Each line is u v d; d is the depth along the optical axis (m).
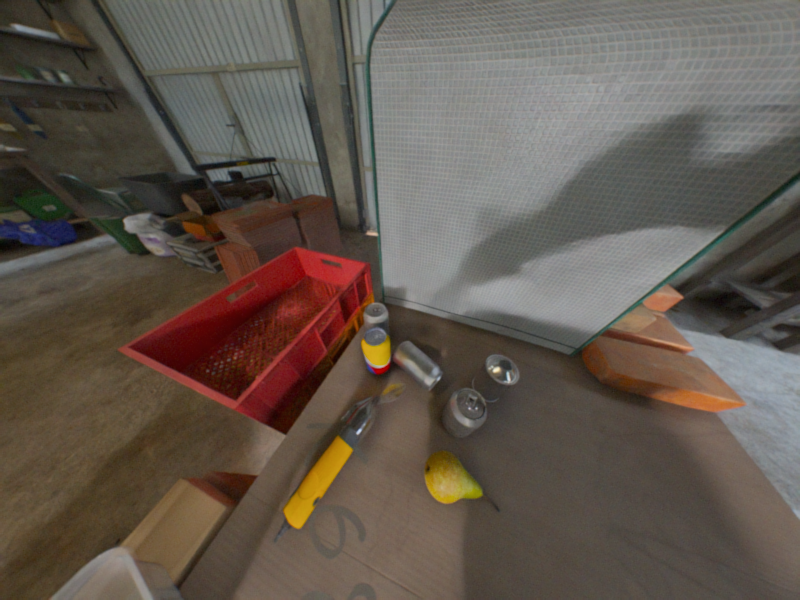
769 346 1.274
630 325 0.504
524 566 0.269
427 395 0.440
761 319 1.190
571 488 0.330
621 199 0.298
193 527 0.288
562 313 0.459
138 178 1.881
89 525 0.634
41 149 2.025
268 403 0.441
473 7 0.281
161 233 1.780
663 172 0.267
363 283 0.782
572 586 0.258
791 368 1.154
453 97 0.293
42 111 1.983
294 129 1.978
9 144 1.885
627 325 0.507
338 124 1.770
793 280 1.395
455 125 0.312
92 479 0.715
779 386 1.066
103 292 1.488
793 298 1.099
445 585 0.256
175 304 1.412
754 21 0.192
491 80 0.271
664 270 0.335
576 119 0.261
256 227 1.279
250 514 0.298
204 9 1.605
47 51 1.935
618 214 0.309
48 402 0.903
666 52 0.211
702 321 1.434
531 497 0.321
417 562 0.269
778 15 0.188
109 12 1.862
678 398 0.426
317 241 1.762
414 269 0.530
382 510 0.305
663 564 0.274
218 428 0.845
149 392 0.949
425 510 0.306
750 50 0.196
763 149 0.229
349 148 1.823
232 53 1.753
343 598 0.247
